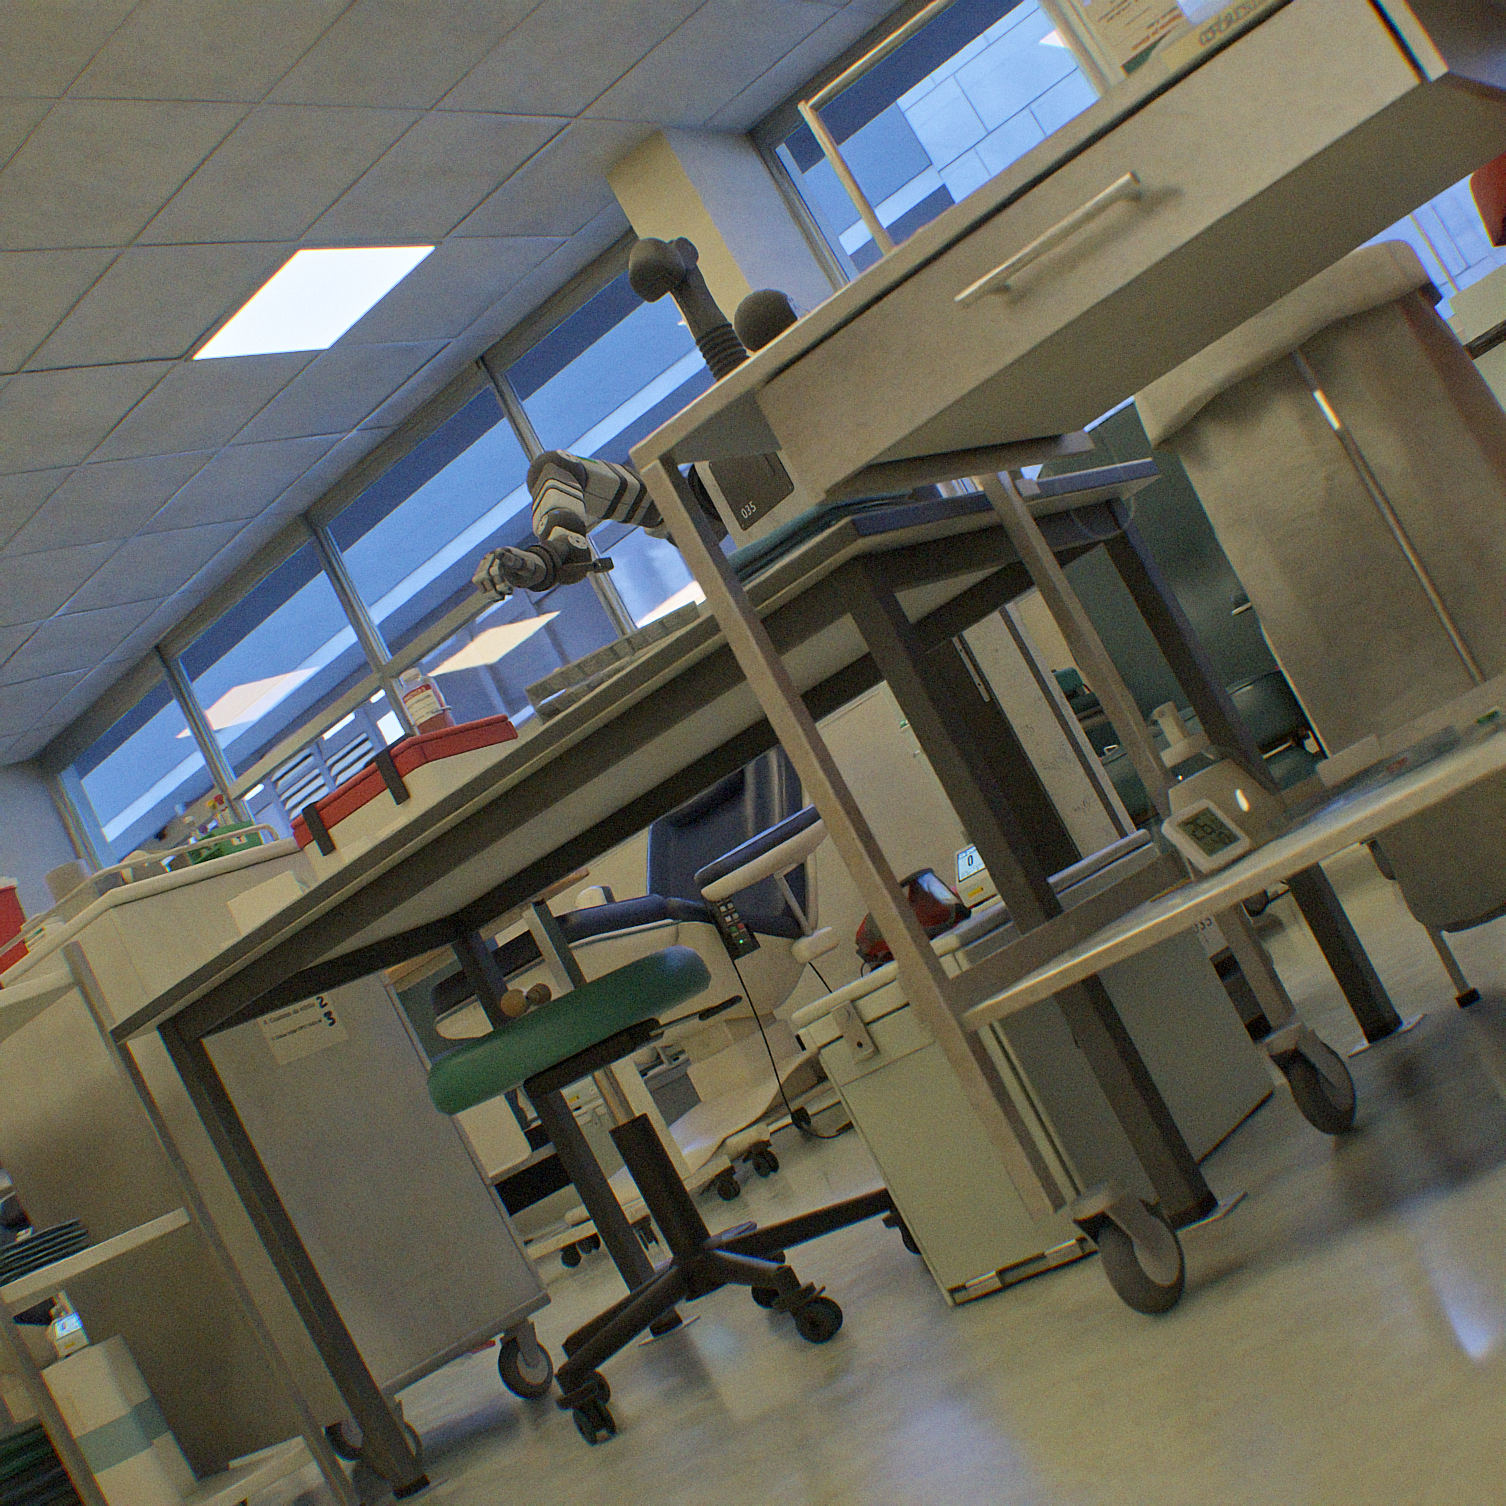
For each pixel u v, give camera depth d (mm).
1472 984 2505
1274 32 1433
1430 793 1468
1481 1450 1016
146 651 8677
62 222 5015
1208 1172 2239
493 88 5520
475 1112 6350
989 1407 1691
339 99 5154
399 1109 3200
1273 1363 1387
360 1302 2969
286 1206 2957
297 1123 3044
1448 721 1981
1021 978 1813
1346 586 2191
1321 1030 2829
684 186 6281
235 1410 3037
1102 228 1536
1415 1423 1113
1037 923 2037
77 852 9255
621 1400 2736
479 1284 3146
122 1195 3090
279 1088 3051
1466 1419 1074
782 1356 2467
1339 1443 1150
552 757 2341
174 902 3070
